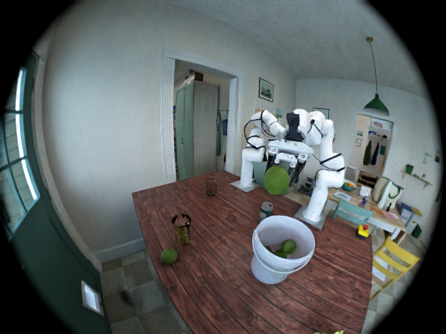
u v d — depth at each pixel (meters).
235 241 0.562
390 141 1.232
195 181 1.173
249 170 1.025
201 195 0.952
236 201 0.892
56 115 0.460
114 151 0.885
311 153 0.298
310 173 2.913
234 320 0.231
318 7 0.425
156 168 1.183
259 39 1.325
